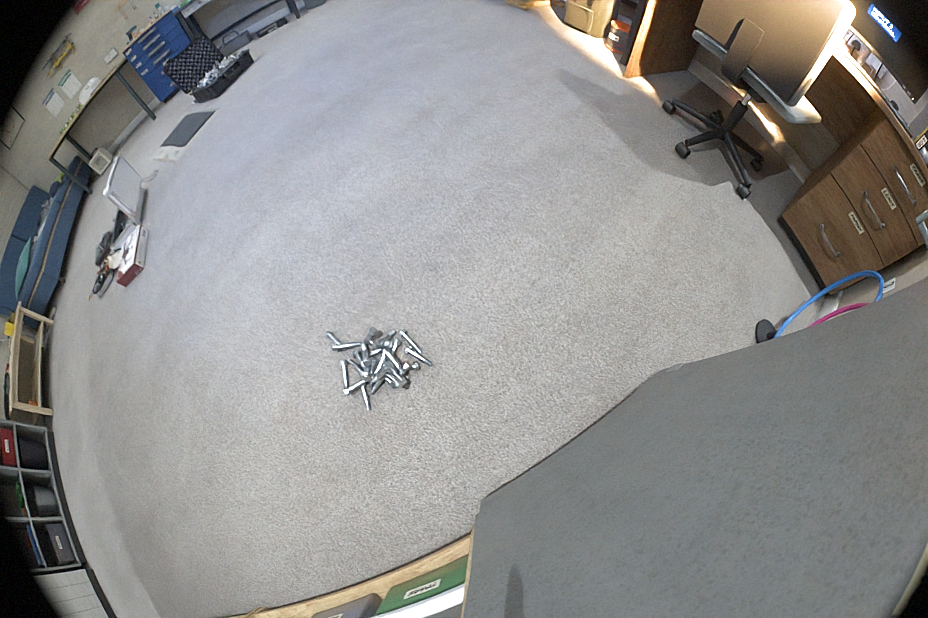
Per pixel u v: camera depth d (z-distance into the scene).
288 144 0.983
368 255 0.818
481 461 0.667
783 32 0.274
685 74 1.146
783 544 0.080
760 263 0.799
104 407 0.675
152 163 1.109
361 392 0.715
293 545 0.594
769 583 0.066
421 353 0.740
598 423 0.600
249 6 1.359
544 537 0.289
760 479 0.140
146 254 0.882
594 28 1.153
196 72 1.102
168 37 0.904
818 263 0.706
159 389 0.710
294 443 0.677
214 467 0.646
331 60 1.190
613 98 1.021
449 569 0.500
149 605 0.400
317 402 0.708
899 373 0.066
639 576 0.146
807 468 0.106
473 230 0.831
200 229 0.888
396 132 0.960
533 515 0.366
